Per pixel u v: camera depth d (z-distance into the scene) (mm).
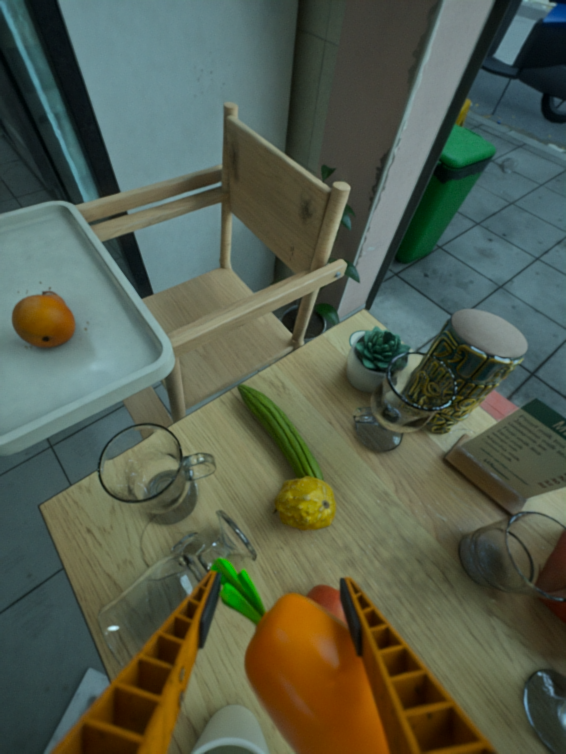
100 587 377
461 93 922
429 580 400
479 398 445
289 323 1344
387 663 99
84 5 611
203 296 867
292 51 898
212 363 760
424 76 759
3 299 529
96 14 628
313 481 398
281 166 572
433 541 423
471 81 893
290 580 391
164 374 478
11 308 520
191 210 729
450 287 1747
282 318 1360
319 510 371
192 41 746
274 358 786
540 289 1782
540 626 384
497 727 337
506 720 341
